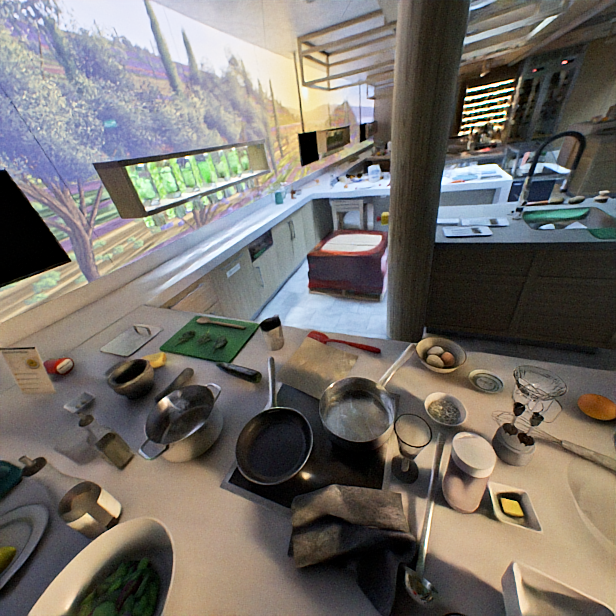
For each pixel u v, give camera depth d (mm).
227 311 2465
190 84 2368
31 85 1489
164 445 736
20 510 741
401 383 922
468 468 518
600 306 1828
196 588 572
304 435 795
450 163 5046
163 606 502
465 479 538
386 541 563
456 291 2110
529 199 3357
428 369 957
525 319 2038
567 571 535
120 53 1858
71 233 1665
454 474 559
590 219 2083
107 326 1504
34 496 781
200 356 1161
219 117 2709
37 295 1552
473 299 2096
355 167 6251
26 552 663
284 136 3933
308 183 4776
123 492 747
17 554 671
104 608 528
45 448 902
